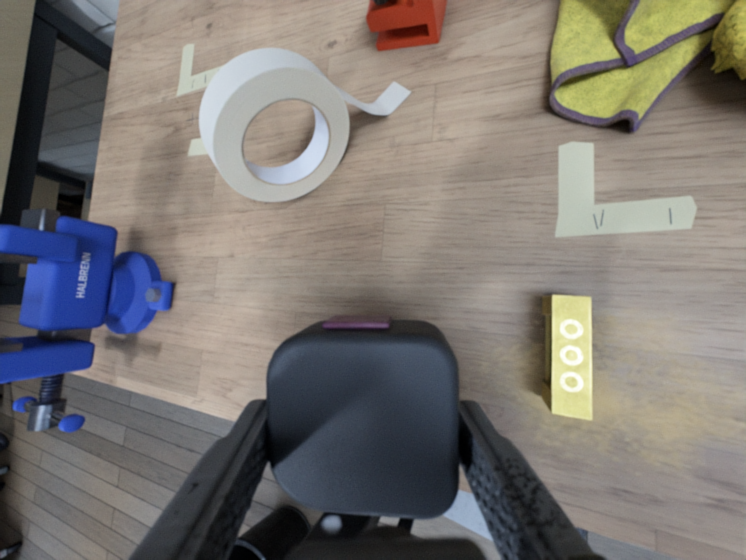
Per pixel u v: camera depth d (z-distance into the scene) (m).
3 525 1.988
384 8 0.189
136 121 0.332
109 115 0.353
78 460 1.766
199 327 0.265
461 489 0.174
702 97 0.150
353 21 0.235
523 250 0.173
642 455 0.145
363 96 0.225
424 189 0.199
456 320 0.183
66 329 0.242
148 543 0.055
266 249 0.245
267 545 0.993
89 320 0.254
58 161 1.474
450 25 0.204
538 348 0.166
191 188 0.287
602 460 0.151
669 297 0.147
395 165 0.209
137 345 0.294
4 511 2.001
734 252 0.140
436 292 0.190
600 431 0.152
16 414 2.071
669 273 0.148
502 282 0.176
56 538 1.767
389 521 1.064
